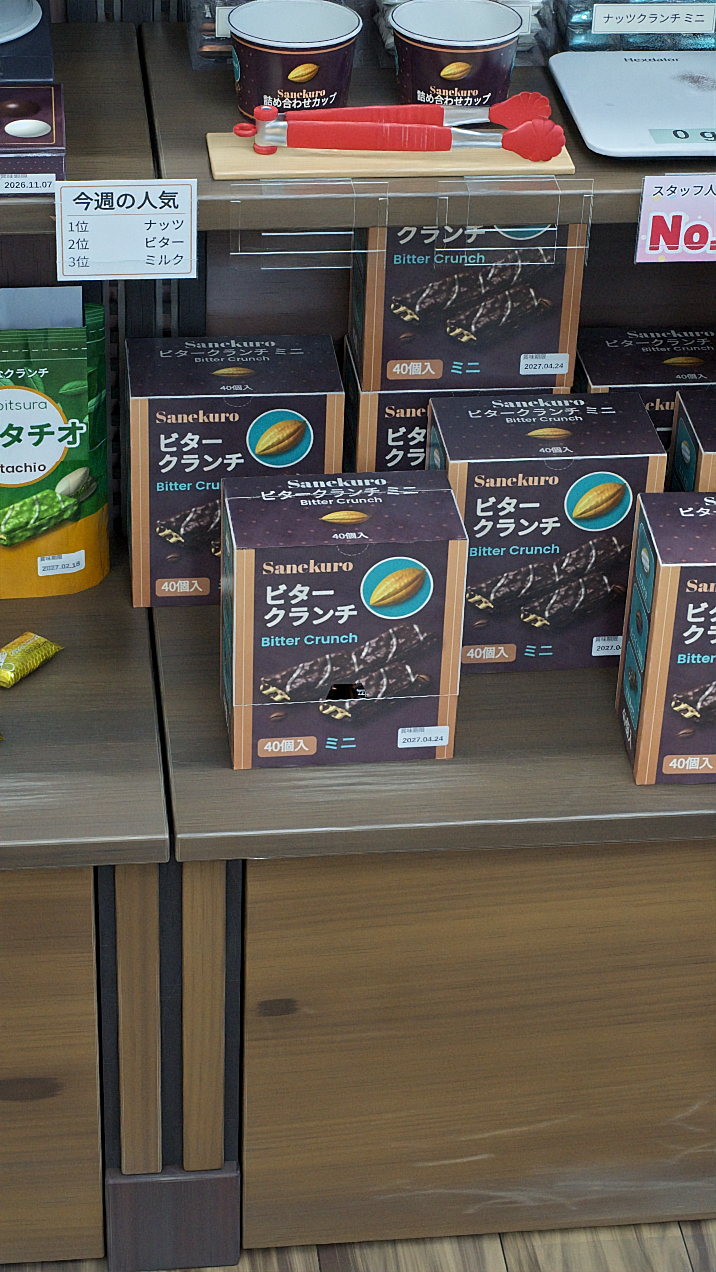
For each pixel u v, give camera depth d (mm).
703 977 2041
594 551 2008
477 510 1974
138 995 1980
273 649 1885
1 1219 2094
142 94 1844
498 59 1787
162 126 1796
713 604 1858
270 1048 2028
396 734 1941
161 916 1954
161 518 2076
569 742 1983
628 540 2006
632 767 1953
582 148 1789
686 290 2157
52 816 1885
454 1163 2119
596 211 1739
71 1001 1978
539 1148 2121
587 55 1886
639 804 1921
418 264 1981
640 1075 2090
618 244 2127
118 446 2163
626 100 1817
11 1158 2059
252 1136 2076
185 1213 2104
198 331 2113
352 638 1889
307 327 2135
